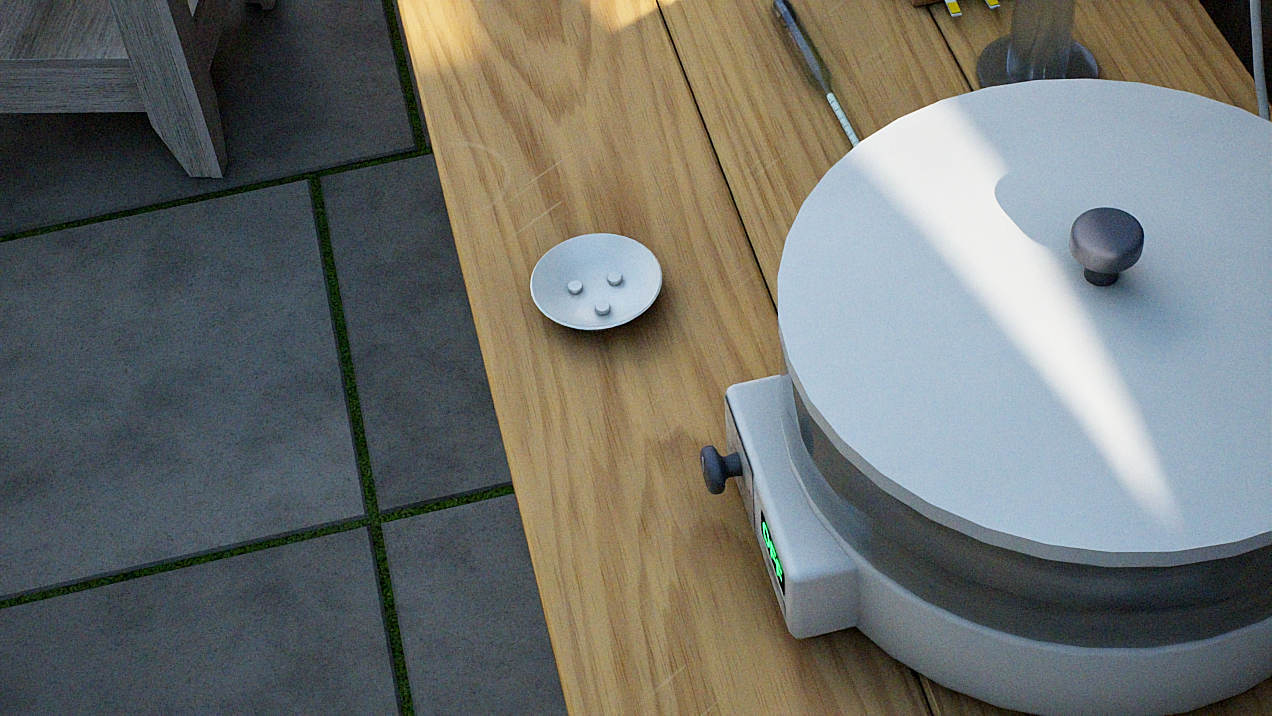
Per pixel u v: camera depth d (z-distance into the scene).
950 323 0.970
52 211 2.583
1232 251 0.989
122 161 2.640
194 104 2.503
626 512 1.120
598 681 1.046
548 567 1.098
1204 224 1.003
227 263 2.498
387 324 2.408
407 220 2.529
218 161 2.581
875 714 1.021
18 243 2.549
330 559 2.173
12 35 2.521
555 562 1.100
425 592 2.136
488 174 1.317
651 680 1.044
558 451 1.153
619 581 1.088
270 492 2.244
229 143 2.650
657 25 1.410
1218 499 0.896
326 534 2.203
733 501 1.120
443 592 2.134
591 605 1.079
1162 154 1.040
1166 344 0.951
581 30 1.412
